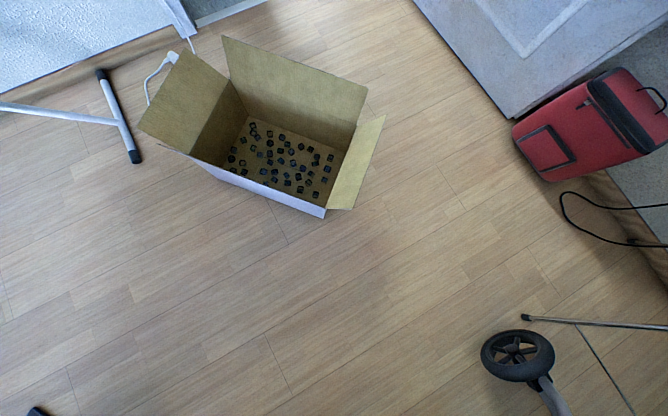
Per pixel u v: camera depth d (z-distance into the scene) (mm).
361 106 587
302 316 721
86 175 785
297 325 715
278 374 687
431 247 775
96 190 776
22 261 725
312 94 607
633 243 785
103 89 824
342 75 893
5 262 723
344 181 570
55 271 723
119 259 736
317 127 734
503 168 839
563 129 679
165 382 674
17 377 663
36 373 667
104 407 656
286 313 721
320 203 786
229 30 917
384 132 852
